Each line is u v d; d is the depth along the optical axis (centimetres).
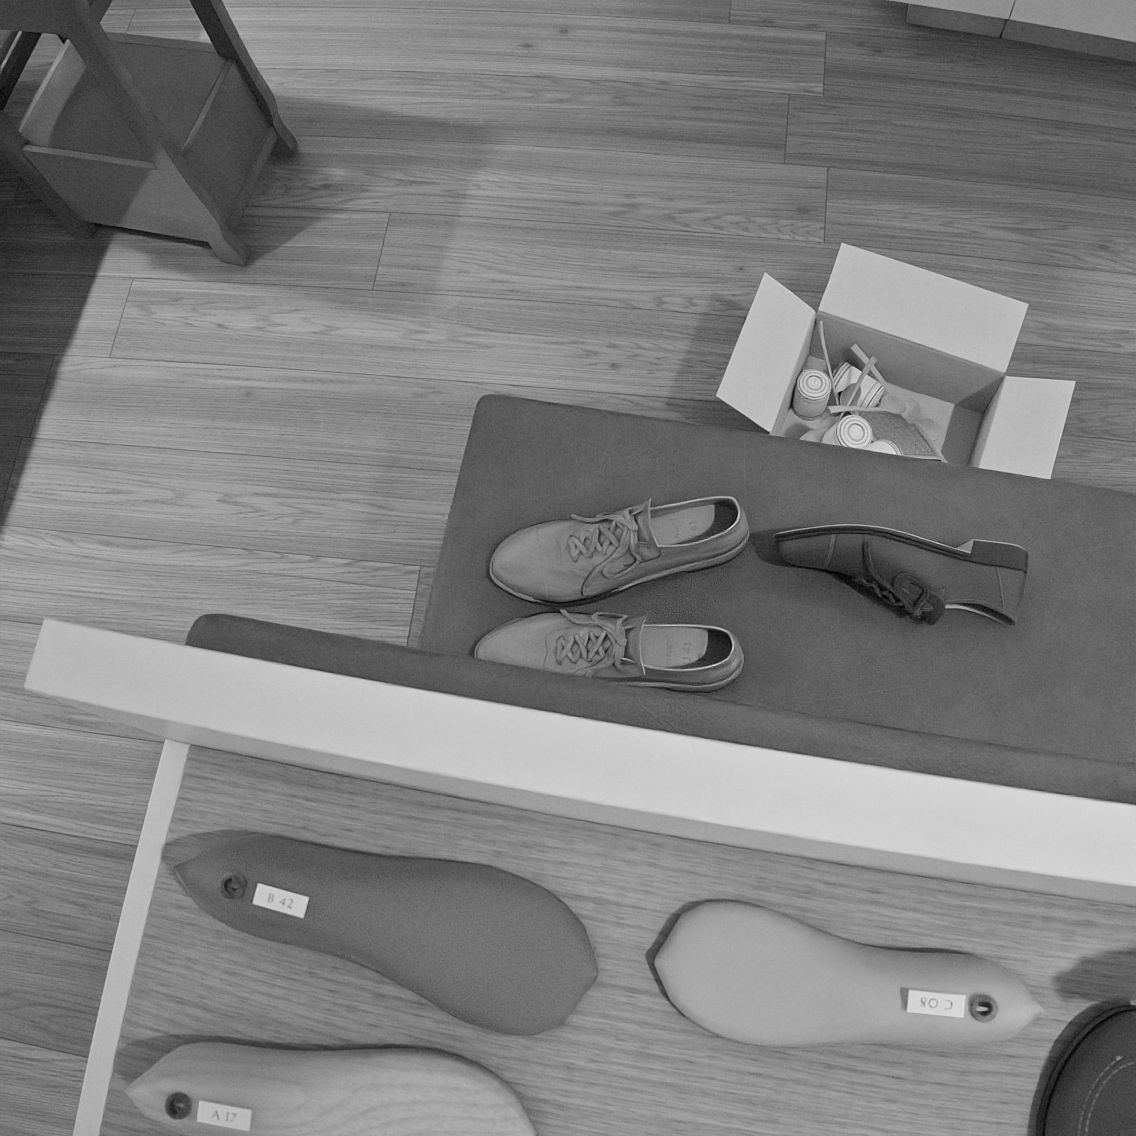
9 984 153.7
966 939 68.7
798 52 203.3
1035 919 69.0
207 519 176.1
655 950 68.8
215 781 72.4
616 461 129.6
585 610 124.2
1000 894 69.5
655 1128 65.5
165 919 69.6
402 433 180.2
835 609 123.9
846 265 167.7
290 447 179.7
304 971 68.6
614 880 70.2
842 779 54.3
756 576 125.2
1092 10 190.4
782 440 130.5
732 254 189.6
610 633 115.2
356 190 195.0
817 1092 66.0
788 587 124.7
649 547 118.3
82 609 171.7
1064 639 122.4
